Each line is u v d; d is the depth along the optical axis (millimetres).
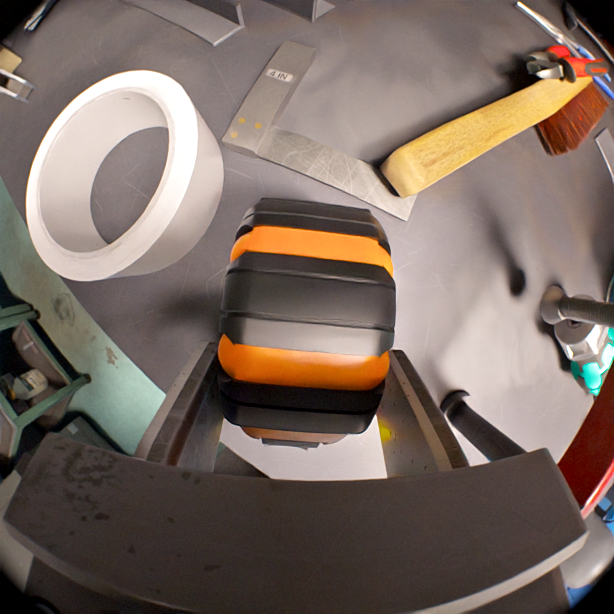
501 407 176
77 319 1004
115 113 114
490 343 168
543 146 151
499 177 154
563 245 162
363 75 143
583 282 166
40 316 992
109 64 131
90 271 106
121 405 1060
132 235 105
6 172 137
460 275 162
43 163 97
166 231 109
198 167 108
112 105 105
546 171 154
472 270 162
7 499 401
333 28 136
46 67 123
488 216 157
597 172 154
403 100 146
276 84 131
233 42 136
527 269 163
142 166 146
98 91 94
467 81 144
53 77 127
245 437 171
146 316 159
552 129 133
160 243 112
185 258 155
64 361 1026
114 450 1000
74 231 126
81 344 1019
